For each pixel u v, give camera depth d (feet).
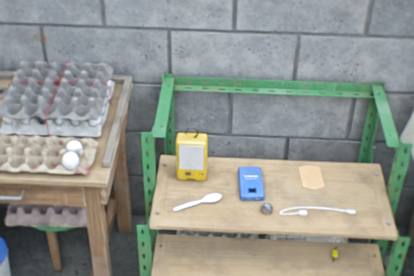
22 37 6.922
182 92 7.229
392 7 6.494
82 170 5.806
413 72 6.923
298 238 7.762
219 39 6.810
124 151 7.396
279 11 6.585
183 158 6.481
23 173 5.886
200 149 6.401
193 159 6.482
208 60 6.969
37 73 6.577
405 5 6.474
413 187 7.897
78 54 7.009
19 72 6.567
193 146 6.384
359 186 6.637
